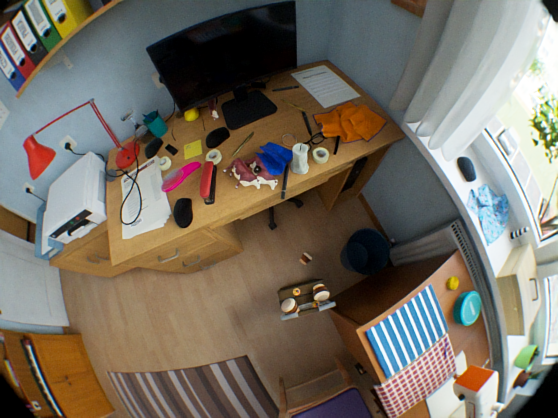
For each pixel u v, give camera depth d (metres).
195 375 0.948
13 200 0.531
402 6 0.378
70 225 0.605
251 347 1.044
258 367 0.978
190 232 0.628
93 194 0.655
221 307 1.165
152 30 0.510
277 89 0.843
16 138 0.372
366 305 0.633
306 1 0.634
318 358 0.980
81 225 0.666
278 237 1.332
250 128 0.773
